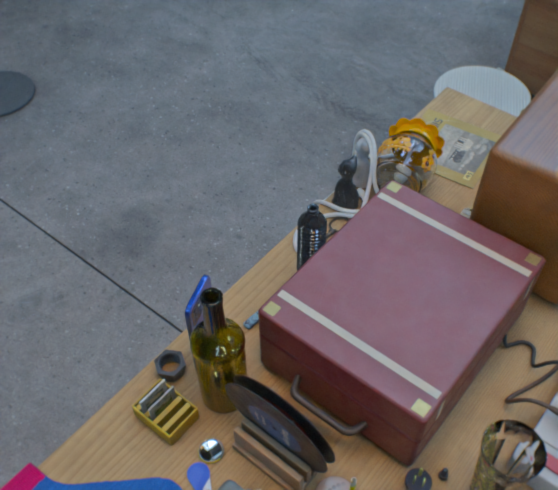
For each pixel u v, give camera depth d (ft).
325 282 3.318
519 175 3.348
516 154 3.324
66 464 3.262
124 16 10.449
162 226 7.686
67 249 7.510
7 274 7.264
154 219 7.755
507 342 3.677
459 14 10.413
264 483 3.195
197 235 7.596
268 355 3.444
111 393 6.356
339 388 3.168
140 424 3.389
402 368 3.010
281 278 3.964
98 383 6.424
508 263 3.384
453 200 4.355
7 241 7.560
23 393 6.365
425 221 3.567
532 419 3.392
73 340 6.730
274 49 9.868
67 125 8.818
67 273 7.266
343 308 3.219
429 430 3.052
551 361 3.394
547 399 3.461
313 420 3.395
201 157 8.412
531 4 8.013
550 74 8.399
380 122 8.812
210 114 8.941
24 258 7.403
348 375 3.016
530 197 3.392
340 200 4.248
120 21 10.362
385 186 3.736
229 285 7.147
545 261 3.406
